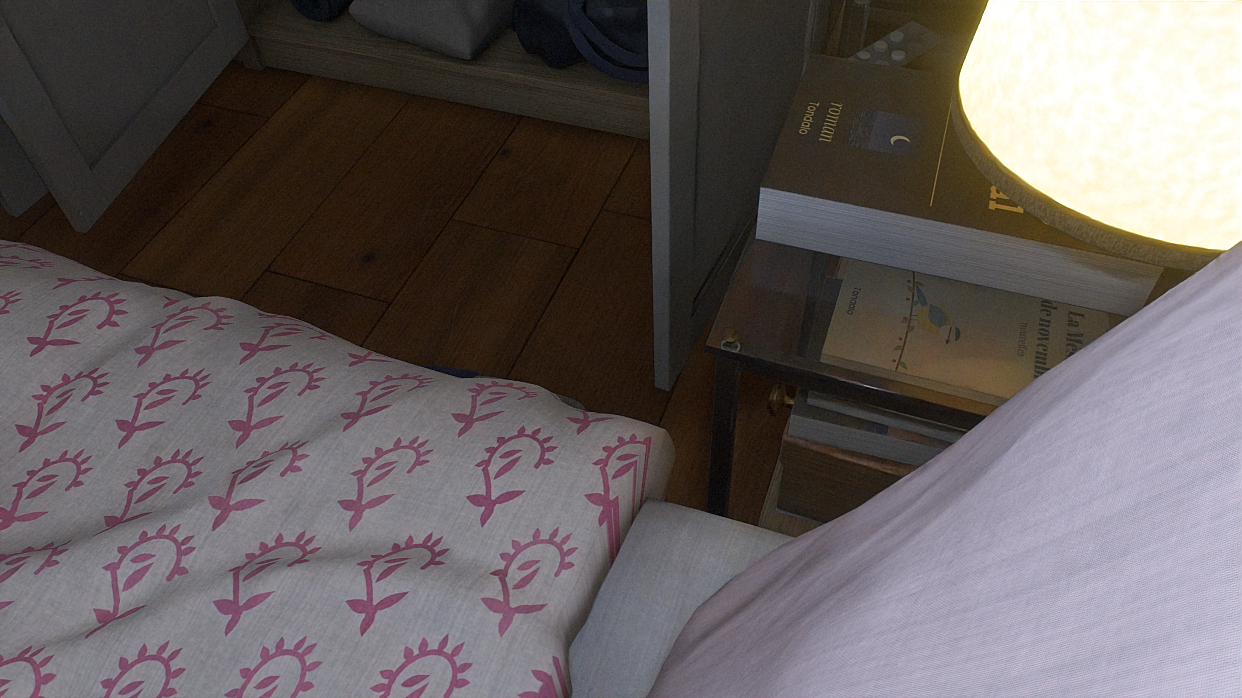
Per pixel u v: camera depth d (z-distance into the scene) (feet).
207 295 4.266
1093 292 1.817
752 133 3.519
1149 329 0.460
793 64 3.754
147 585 1.312
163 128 4.671
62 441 1.523
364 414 1.528
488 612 1.234
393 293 4.229
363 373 1.653
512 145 4.891
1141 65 1.144
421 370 1.725
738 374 1.909
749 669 0.680
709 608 1.034
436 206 4.602
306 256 4.407
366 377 1.642
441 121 5.050
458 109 5.115
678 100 2.613
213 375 1.624
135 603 1.300
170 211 4.658
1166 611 0.297
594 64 4.617
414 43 4.996
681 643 1.019
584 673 1.358
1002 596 0.394
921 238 1.863
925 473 0.707
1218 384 0.366
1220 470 0.323
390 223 4.534
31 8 3.791
